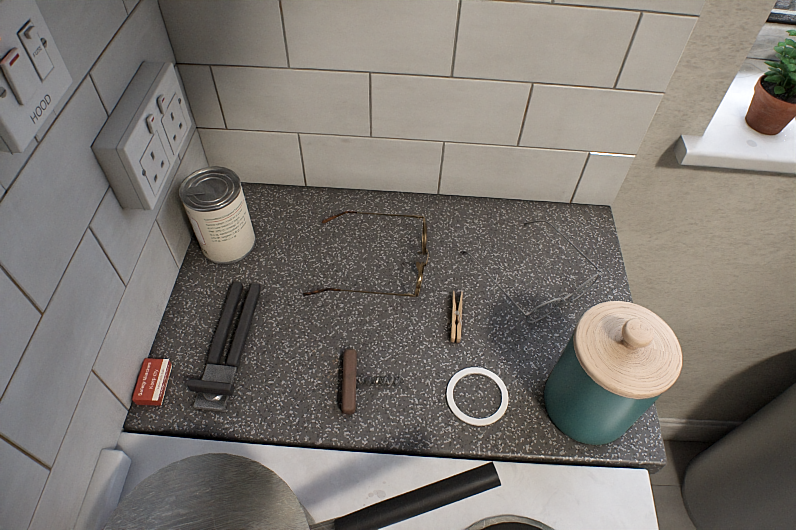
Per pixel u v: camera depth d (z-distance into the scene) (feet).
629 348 1.733
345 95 2.340
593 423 1.878
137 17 1.908
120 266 1.928
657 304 3.443
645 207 2.777
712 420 4.804
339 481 1.917
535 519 1.854
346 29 2.099
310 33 2.120
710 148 2.353
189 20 2.101
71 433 1.677
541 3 1.974
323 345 2.248
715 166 2.389
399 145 2.540
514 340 2.285
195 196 2.251
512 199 2.774
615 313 1.827
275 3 2.030
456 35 2.097
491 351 2.251
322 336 2.273
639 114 2.316
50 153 1.498
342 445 2.007
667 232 2.912
